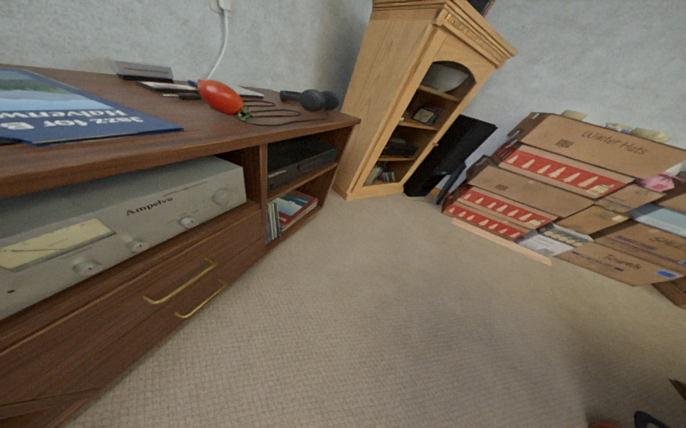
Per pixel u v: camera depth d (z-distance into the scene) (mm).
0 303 206
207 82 299
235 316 633
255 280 748
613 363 828
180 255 361
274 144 646
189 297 480
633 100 1050
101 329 310
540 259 1340
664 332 1062
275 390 516
